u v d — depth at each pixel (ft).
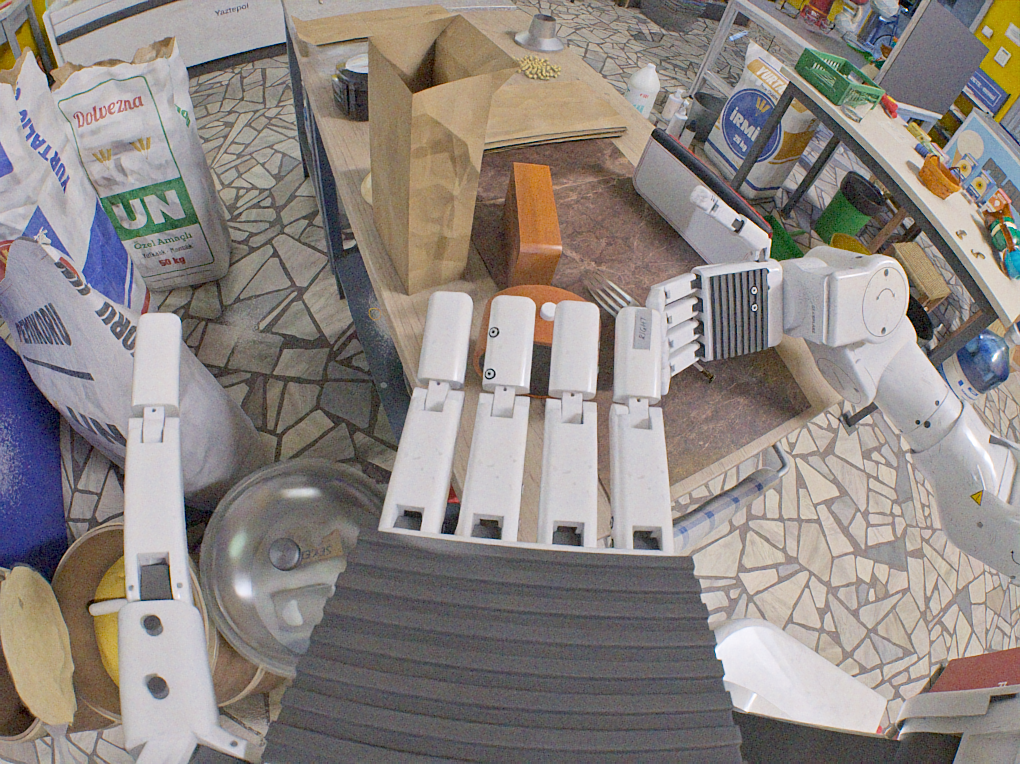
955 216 3.428
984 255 3.233
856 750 1.356
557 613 0.281
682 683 0.236
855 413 4.906
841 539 4.343
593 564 0.322
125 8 4.528
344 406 4.207
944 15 3.731
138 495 0.304
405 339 1.495
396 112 1.085
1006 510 1.026
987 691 0.962
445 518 3.322
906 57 4.408
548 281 1.576
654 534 0.408
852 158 8.784
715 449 1.479
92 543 1.744
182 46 5.705
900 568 4.273
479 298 1.612
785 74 4.124
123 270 3.415
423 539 0.334
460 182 1.260
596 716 0.218
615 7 10.432
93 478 3.408
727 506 1.796
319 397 4.207
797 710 2.366
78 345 1.776
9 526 2.310
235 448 3.148
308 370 4.307
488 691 0.227
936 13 3.679
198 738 0.193
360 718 0.203
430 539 0.334
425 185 1.211
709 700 0.219
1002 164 6.781
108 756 2.323
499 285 1.640
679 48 9.622
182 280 4.388
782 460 1.969
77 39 4.417
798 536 4.297
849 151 8.951
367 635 0.253
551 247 1.452
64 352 1.881
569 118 2.124
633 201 1.984
